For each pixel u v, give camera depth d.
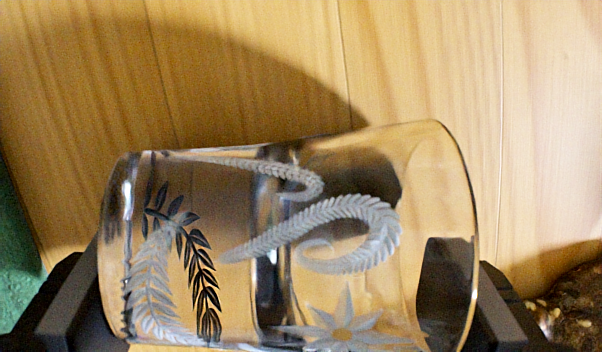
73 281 0.083
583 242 0.143
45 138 0.104
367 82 0.110
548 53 0.114
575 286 0.140
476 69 0.113
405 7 0.105
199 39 0.101
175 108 0.106
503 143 0.123
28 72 0.097
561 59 0.116
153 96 0.104
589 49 0.116
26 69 0.097
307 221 0.079
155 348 0.132
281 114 0.110
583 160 0.130
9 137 0.102
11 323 0.116
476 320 0.078
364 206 0.079
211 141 0.110
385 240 0.077
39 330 0.070
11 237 0.106
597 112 0.124
